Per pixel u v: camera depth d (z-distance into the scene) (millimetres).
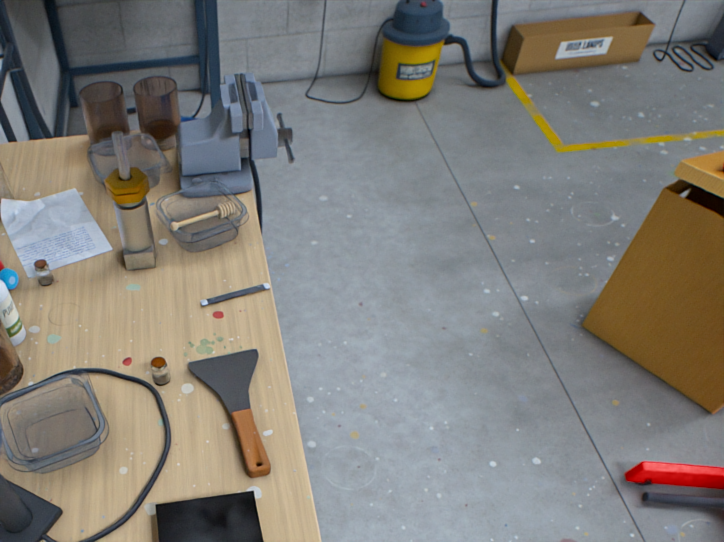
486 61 3140
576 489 1740
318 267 2328
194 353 857
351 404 1954
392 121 2872
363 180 2624
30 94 1780
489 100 2928
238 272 947
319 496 1773
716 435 1815
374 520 1720
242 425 759
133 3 2813
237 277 941
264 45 3002
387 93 2964
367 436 1881
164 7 2836
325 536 1701
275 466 745
